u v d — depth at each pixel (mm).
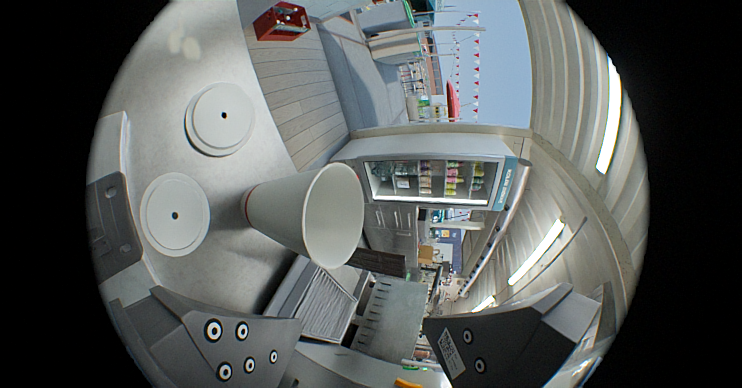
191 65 61
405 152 1385
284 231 110
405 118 5721
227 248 144
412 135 1708
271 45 775
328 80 1531
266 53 771
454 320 57
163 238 68
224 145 128
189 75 65
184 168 93
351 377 103
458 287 3995
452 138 1439
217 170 131
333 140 1766
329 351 193
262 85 851
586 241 402
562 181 723
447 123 1571
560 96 495
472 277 2751
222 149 128
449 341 56
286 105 1103
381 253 257
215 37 67
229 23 69
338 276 376
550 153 861
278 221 112
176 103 66
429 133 1663
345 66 1794
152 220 58
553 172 849
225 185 142
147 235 52
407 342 436
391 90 3912
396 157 1385
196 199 104
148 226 53
